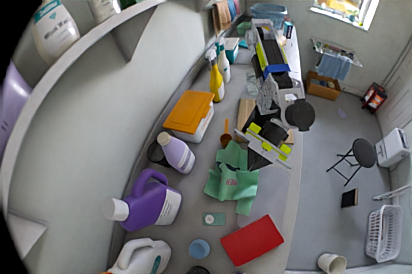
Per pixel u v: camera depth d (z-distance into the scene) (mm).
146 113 508
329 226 1184
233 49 756
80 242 204
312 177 1427
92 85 242
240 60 876
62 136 180
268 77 381
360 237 1079
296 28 1441
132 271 214
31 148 86
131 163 469
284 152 420
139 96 446
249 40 422
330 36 1371
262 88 461
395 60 1145
